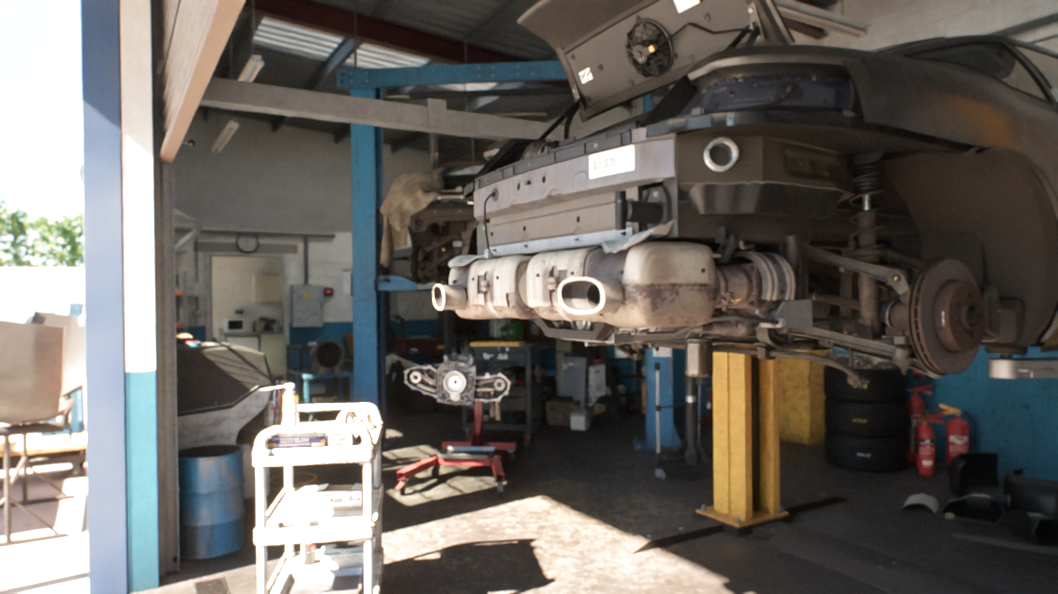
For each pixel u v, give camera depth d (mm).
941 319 1940
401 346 10614
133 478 3581
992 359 2323
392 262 11173
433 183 5469
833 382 6011
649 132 1756
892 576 3613
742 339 2712
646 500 5094
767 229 1920
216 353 4677
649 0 2298
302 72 10182
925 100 1739
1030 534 4150
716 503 4561
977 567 3793
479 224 2678
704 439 7211
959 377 5982
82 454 6086
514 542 4254
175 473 3867
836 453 5991
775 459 4513
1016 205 2170
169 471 3852
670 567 3839
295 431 2963
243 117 12761
